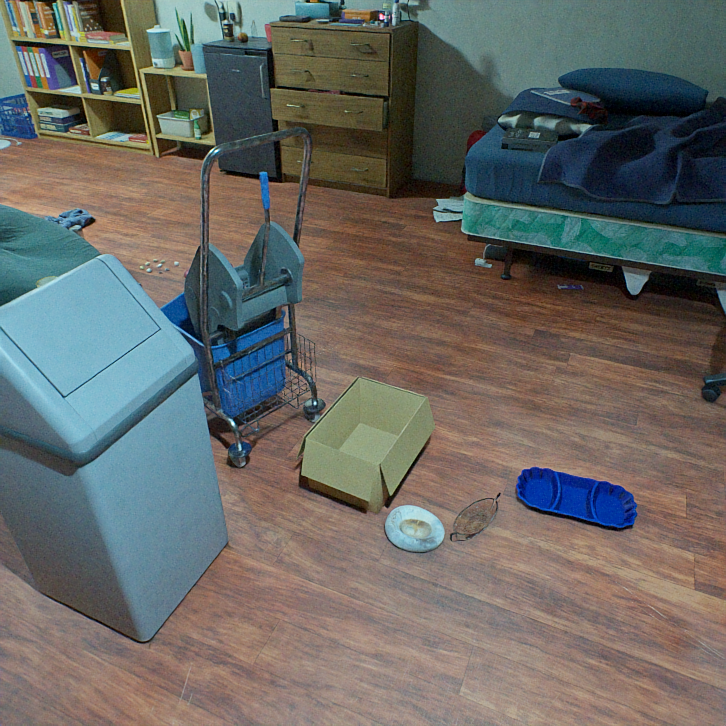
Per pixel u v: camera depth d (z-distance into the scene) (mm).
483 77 3814
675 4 3254
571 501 1836
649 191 2482
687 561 1670
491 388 2310
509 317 2746
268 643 1473
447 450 2029
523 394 2280
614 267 3165
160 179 4316
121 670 1420
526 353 2507
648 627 1510
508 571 1641
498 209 2787
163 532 1405
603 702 1363
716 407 2219
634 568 1651
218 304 1704
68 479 1176
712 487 1895
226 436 2085
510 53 3684
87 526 1250
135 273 3103
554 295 2916
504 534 1743
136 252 3310
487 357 2482
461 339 2594
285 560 1669
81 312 1193
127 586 1343
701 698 1371
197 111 4624
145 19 4401
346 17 3741
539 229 2757
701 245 2523
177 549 1476
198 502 1511
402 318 2738
